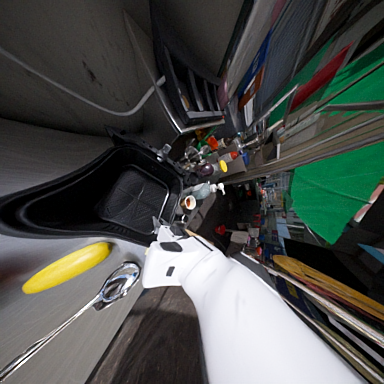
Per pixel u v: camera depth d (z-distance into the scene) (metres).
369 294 1.614
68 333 0.224
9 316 0.198
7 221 0.142
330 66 1.365
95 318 0.239
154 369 1.032
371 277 3.003
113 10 0.191
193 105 0.271
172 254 0.098
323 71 1.380
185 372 1.276
